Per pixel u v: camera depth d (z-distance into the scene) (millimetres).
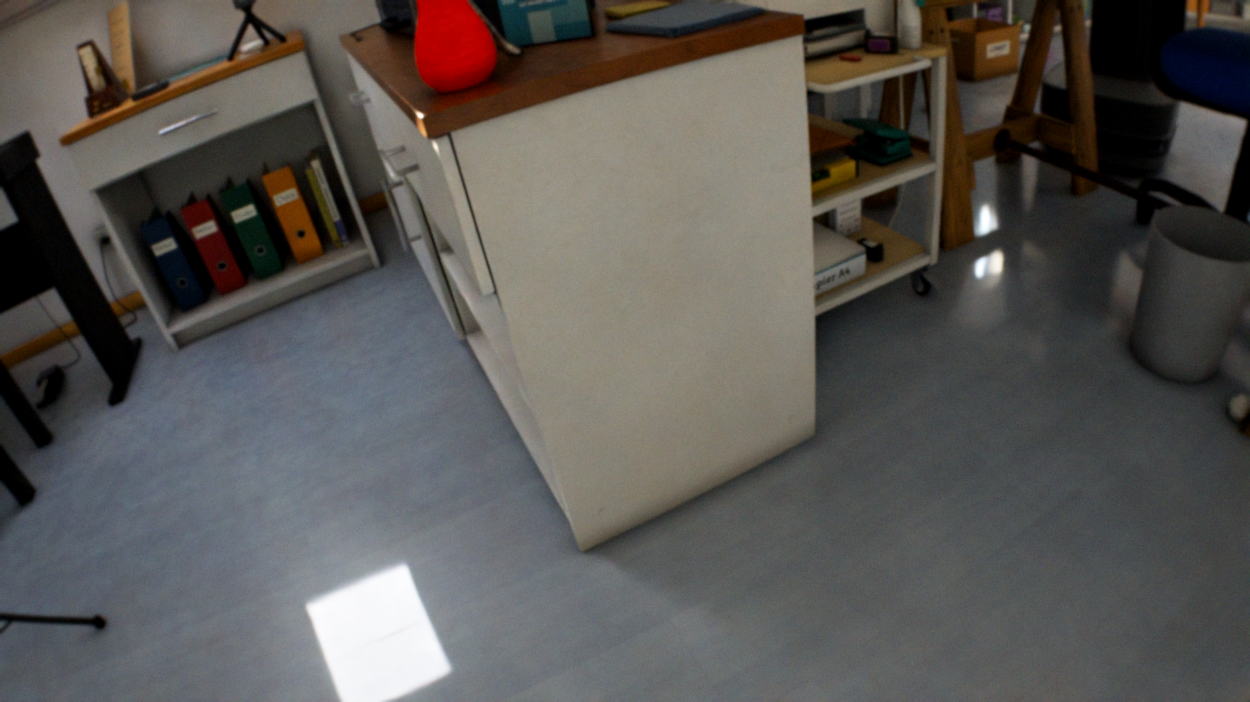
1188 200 1434
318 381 1648
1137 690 708
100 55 1601
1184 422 1041
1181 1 1227
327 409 1542
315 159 1977
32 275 1715
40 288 1744
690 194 866
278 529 1241
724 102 823
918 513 1031
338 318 1900
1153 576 831
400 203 1767
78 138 1522
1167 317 1081
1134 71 1830
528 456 1304
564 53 806
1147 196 1363
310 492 1316
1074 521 946
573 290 859
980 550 949
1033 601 858
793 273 1007
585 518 1060
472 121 697
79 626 1083
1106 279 1427
